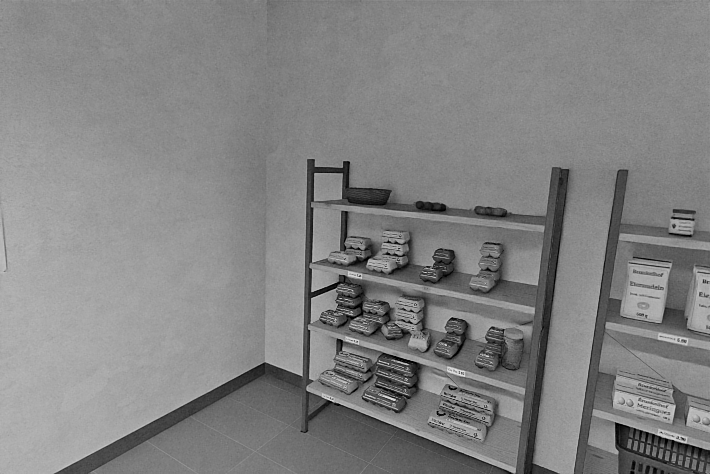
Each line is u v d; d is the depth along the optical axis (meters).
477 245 2.289
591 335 2.044
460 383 2.439
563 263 2.072
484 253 2.092
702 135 1.735
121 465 2.260
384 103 2.481
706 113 1.720
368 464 2.349
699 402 1.635
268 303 3.196
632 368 1.969
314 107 2.751
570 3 1.925
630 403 1.682
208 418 2.705
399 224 2.525
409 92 2.390
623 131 1.877
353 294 2.545
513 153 2.134
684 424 1.629
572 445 2.152
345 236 2.721
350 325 2.378
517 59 2.071
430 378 2.539
